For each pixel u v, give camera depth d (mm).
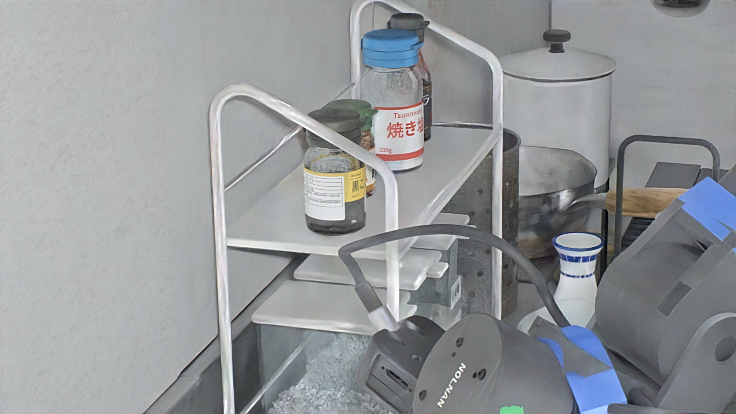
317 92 1362
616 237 1456
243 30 1196
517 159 1421
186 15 1097
